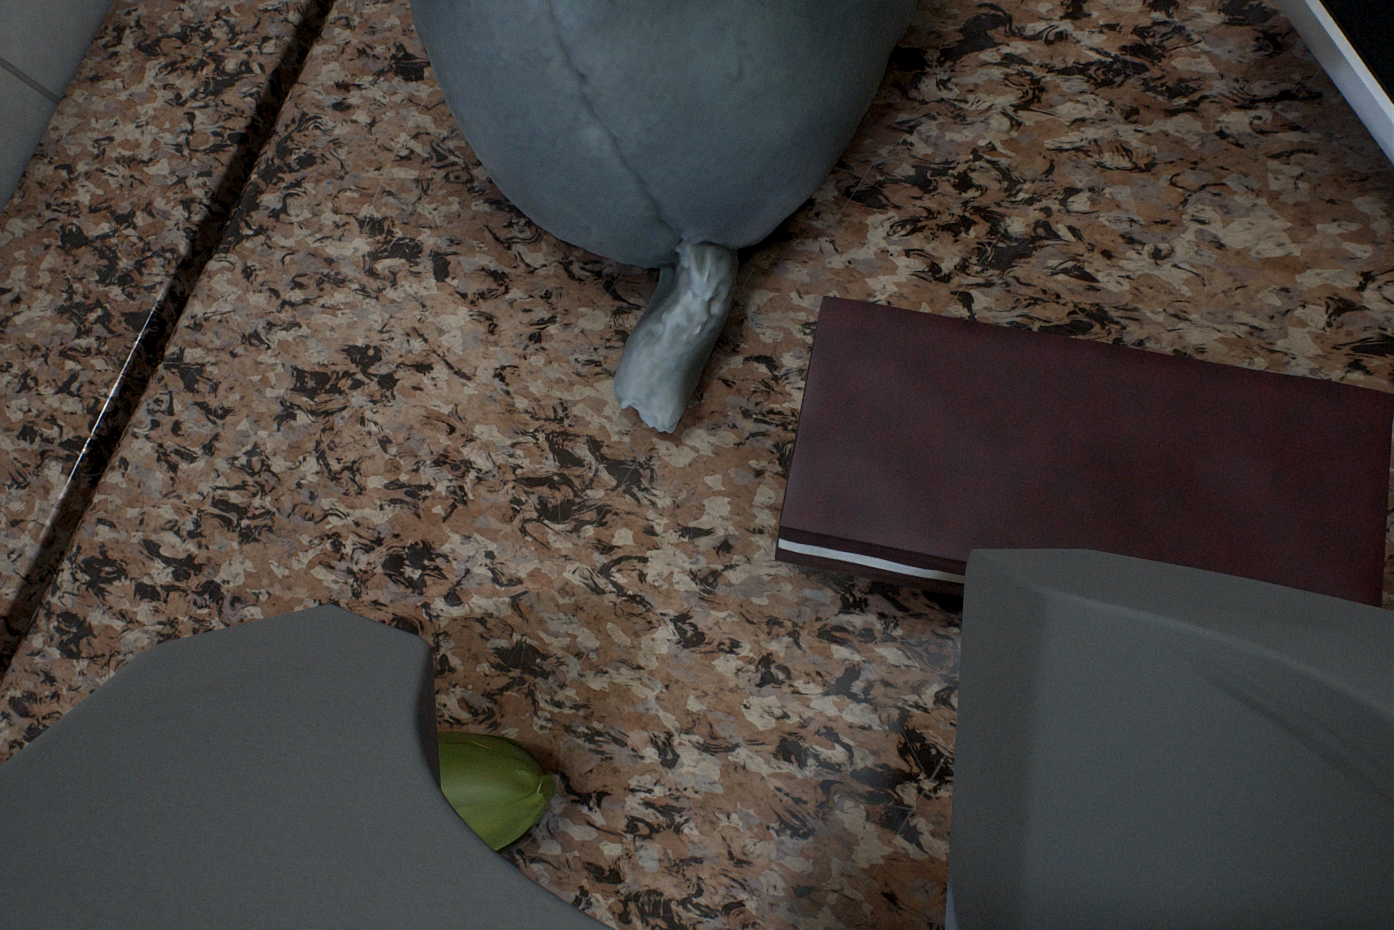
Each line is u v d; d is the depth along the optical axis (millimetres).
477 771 287
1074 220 317
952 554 237
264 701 71
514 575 342
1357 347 285
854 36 288
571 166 288
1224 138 310
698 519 328
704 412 337
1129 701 83
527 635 335
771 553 318
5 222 460
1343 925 66
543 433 353
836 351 248
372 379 380
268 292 405
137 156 446
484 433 360
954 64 343
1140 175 315
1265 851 72
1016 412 244
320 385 386
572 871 310
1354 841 64
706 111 276
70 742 67
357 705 67
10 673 394
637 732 316
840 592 308
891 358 248
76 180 454
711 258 311
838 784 294
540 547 342
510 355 365
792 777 299
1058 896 93
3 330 442
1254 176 305
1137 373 245
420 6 277
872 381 247
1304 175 301
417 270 387
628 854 307
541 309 366
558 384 356
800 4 273
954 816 124
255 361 398
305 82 429
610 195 293
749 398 334
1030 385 245
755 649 311
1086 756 88
